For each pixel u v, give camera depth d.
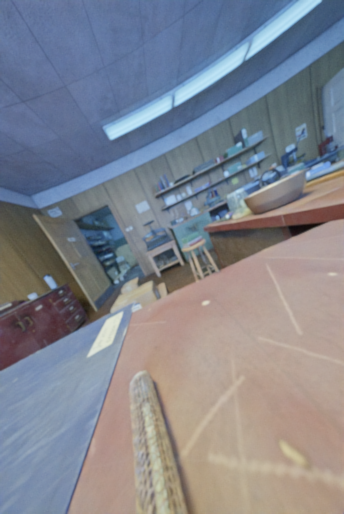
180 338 0.135
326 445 0.064
